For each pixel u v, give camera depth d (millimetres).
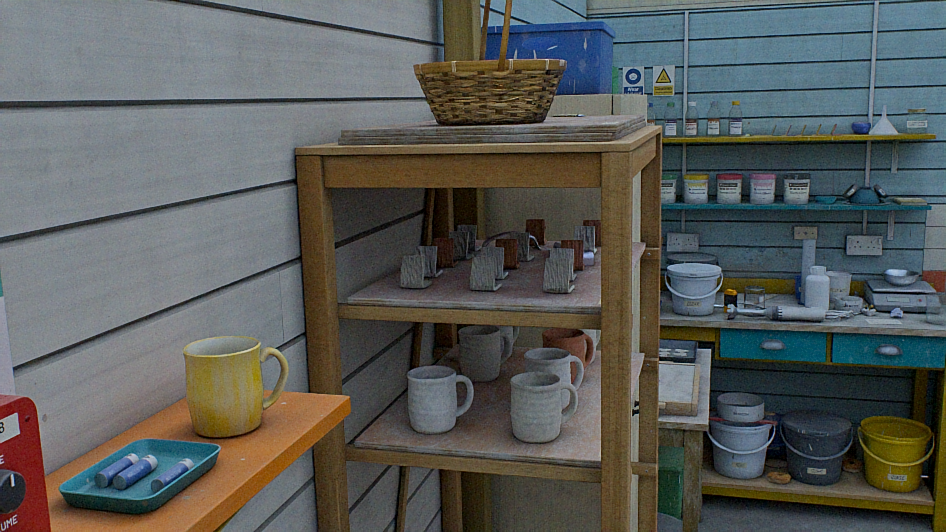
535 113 1417
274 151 1303
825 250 4155
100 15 932
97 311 938
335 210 1515
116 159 962
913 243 4047
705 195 4122
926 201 3842
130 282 989
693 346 3716
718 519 3855
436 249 1571
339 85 1519
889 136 3812
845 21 3960
